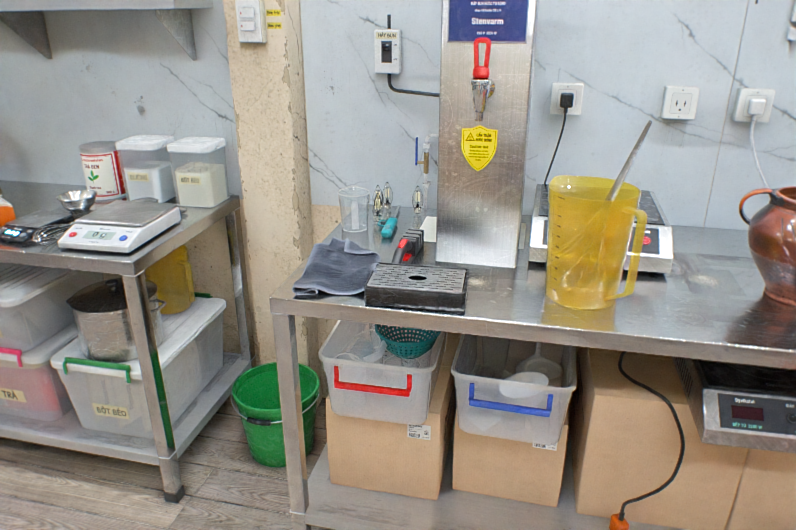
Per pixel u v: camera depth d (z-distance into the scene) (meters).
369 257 1.552
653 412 1.426
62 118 2.135
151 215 1.694
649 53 1.641
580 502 1.570
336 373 1.431
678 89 1.626
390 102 1.852
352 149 1.937
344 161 1.958
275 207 1.948
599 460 1.506
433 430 1.542
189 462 2.021
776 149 1.659
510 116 1.355
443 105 1.379
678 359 1.502
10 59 2.092
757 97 1.589
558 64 1.703
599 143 1.760
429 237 1.689
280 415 1.889
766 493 1.434
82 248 1.599
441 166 1.435
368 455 1.619
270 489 1.907
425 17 1.735
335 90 1.875
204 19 1.883
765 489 1.431
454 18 1.301
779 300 1.314
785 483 1.413
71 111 2.116
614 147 1.754
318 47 1.837
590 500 1.560
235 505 1.845
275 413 1.882
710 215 1.765
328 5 1.783
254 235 2.005
